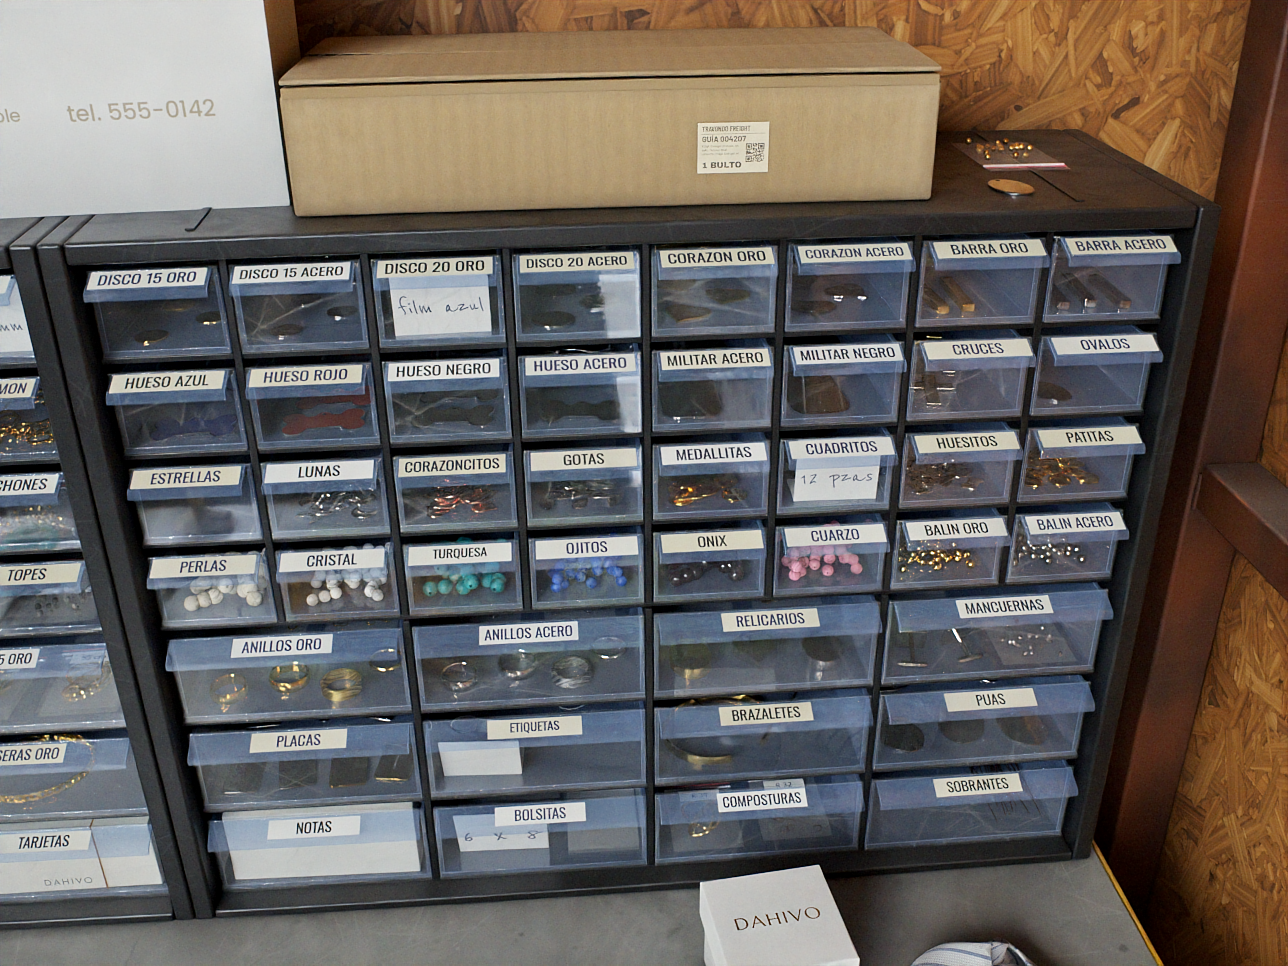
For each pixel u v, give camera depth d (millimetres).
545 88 513
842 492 609
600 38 596
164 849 651
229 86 524
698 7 644
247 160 539
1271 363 720
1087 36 666
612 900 688
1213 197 713
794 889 622
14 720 636
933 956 623
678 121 523
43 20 504
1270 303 702
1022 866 706
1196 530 769
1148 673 821
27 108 519
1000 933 663
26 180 533
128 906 677
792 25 651
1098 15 661
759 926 601
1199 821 840
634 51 557
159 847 650
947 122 681
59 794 672
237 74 522
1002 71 671
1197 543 773
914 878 700
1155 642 809
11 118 520
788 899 616
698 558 635
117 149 531
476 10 635
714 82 516
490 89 512
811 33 604
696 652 667
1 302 531
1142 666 829
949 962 619
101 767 691
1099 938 659
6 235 515
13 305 532
